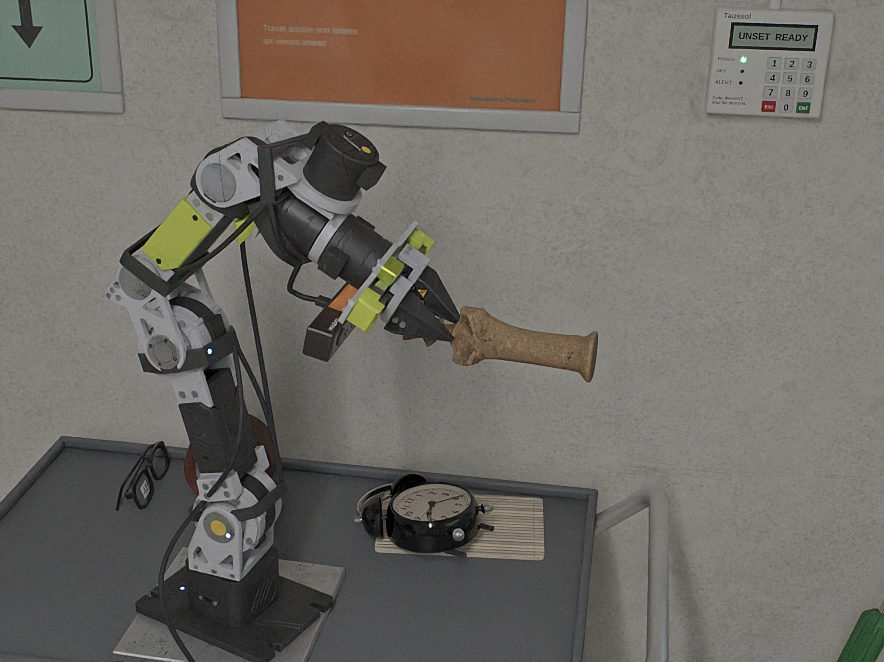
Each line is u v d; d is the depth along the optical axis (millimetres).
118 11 1624
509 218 1688
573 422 1803
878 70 1566
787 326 1714
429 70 1614
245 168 1131
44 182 1729
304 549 1524
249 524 1306
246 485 1315
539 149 1646
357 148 1127
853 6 1538
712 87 1565
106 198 1730
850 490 1805
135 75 1656
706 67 1583
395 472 1668
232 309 1781
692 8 1556
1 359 1848
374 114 1634
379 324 1769
